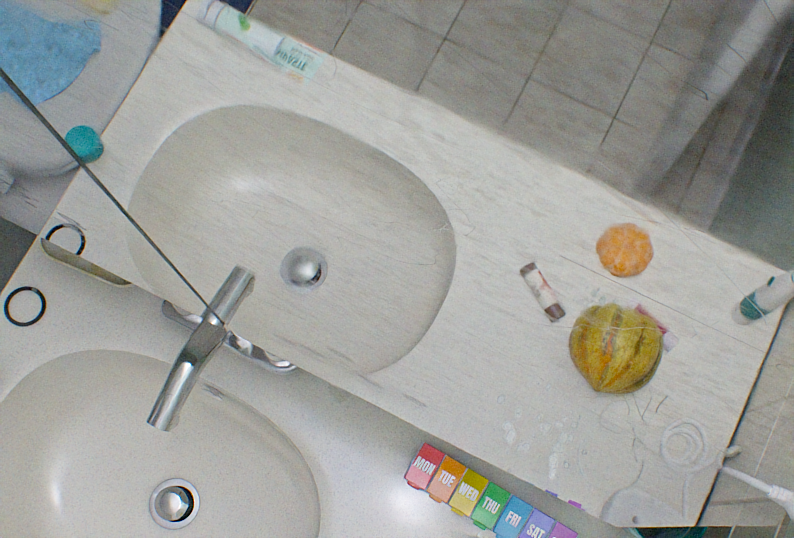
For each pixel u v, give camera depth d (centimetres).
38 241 99.7
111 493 109.2
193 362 88.4
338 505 96.3
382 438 98.1
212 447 110.6
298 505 108.4
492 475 97.5
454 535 95.9
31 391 101.7
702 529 87.3
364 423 98.4
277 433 104.4
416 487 94.5
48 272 101.1
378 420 98.5
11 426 101.8
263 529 108.5
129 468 110.0
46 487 108.0
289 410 98.4
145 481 109.7
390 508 96.4
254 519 108.9
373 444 97.9
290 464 108.8
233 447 110.5
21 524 104.3
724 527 88.7
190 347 88.8
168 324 100.2
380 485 96.9
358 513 96.2
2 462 102.4
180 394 88.3
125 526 108.4
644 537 86.7
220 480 110.0
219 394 104.5
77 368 104.0
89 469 109.5
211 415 110.6
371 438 98.0
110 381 109.2
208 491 109.7
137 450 110.4
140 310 100.5
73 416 109.5
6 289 100.5
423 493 96.8
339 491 96.6
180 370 88.1
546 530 93.9
